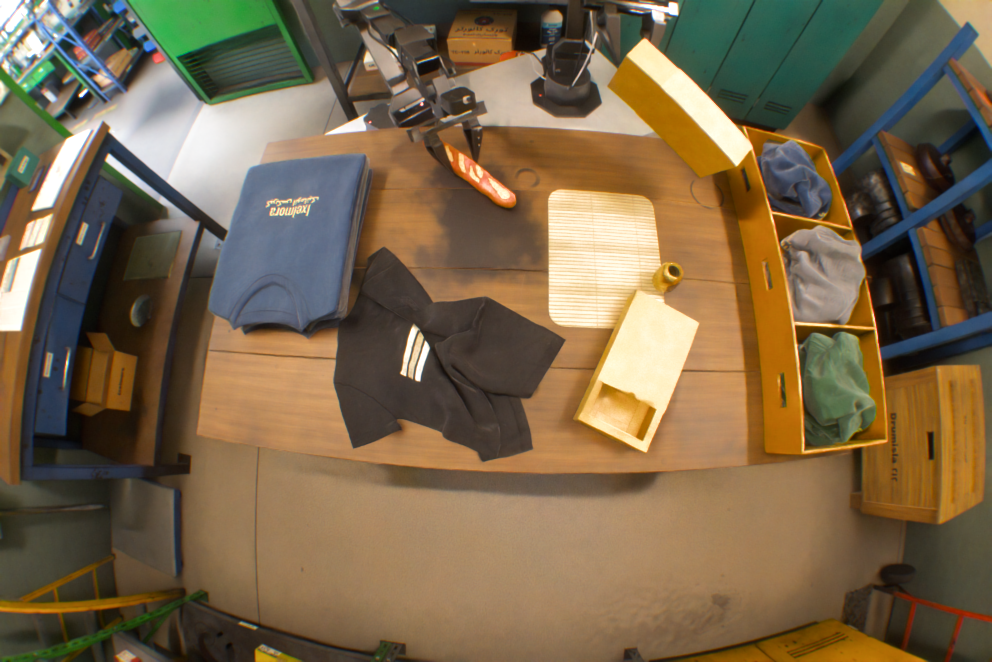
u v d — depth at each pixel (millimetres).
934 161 873
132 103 1977
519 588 1214
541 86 985
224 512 1272
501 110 971
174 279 1298
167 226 1368
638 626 1161
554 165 705
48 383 663
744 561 1205
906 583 1036
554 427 586
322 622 1169
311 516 1279
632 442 534
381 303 616
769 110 1521
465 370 566
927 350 1211
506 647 1153
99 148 765
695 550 1229
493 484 1312
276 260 600
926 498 826
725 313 628
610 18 420
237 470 1318
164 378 1205
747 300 633
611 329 623
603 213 674
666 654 1121
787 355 527
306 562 1232
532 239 665
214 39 1377
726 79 1406
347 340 621
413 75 565
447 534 1268
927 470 852
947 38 676
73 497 1024
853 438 547
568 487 1305
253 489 1300
